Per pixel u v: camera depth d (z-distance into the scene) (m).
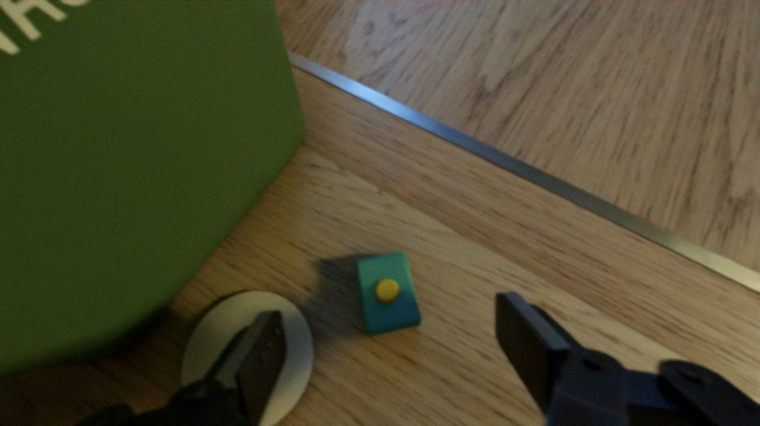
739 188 0.173
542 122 0.193
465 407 0.139
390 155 0.188
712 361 0.142
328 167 0.187
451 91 0.204
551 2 0.231
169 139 0.106
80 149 0.084
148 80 0.090
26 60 0.066
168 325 0.157
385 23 0.229
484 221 0.171
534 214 0.171
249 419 0.087
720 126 0.187
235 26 0.105
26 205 0.080
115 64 0.081
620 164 0.181
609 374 0.073
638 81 0.202
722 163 0.178
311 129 0.197
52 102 0.074
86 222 0.096
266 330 0.104
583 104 0.197
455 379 0.143
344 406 0.141
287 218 0.175
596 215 0.170
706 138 0.185
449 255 0.165
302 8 0.238
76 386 0.148
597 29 0.220
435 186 0.179
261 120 0.142
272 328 0.110
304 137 0.195
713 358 0.143
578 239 0.165
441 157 0.186
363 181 0.182
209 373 0.091
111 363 0.151
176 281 0.150
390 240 0.169
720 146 0.183
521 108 0.197
